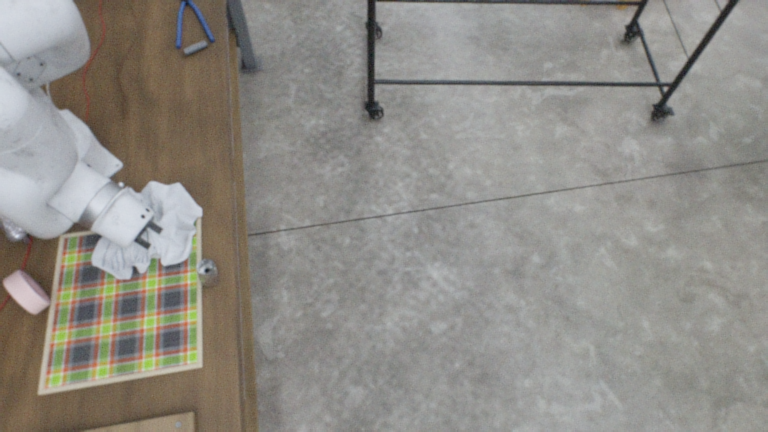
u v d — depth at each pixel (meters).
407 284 1.845
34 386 0.780
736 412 1.657
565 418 1.635
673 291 1.857
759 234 1.983
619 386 1.688
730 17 2.596
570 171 2.105
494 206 2.014
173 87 1.081
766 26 2.570
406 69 2.363
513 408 1.646
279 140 2.145
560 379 1.694
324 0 2.581
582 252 1.925
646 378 1.703
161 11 1.194
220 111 1.052
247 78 2.311
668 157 2.153
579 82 2.054
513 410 1.643
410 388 1.668
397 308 1.800
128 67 1.105
